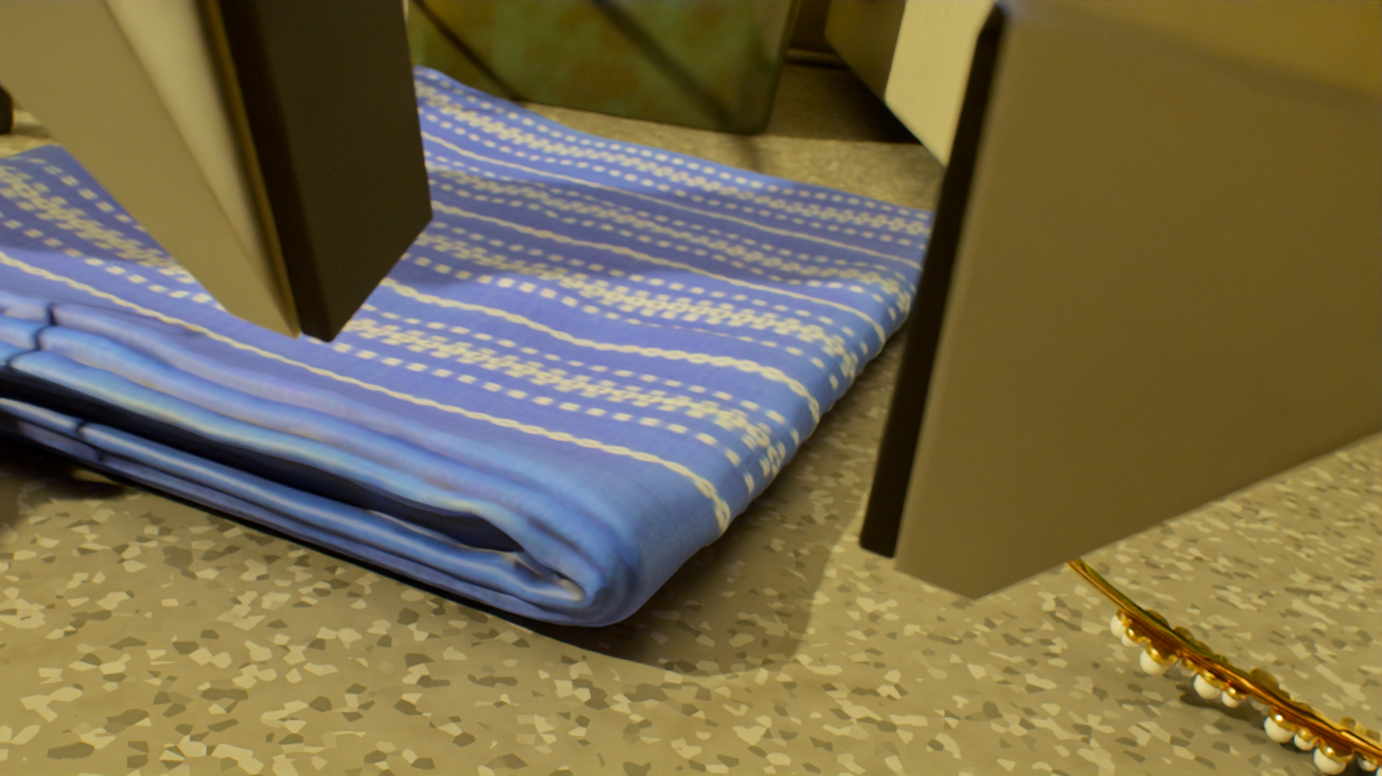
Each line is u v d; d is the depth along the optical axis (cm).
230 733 16.0
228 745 15.8
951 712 18.7
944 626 20.8
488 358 24.1
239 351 22.1
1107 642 21.1
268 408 19.1
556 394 22.9
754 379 24.8
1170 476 5.1
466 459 18.6
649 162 39.0
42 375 19.6
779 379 25.0
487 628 18.8
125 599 18.1
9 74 6.3
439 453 18.7
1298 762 19.0
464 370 23.3
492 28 49.0
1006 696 19.3
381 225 7.6
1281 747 19.2
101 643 17.2
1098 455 5.2
